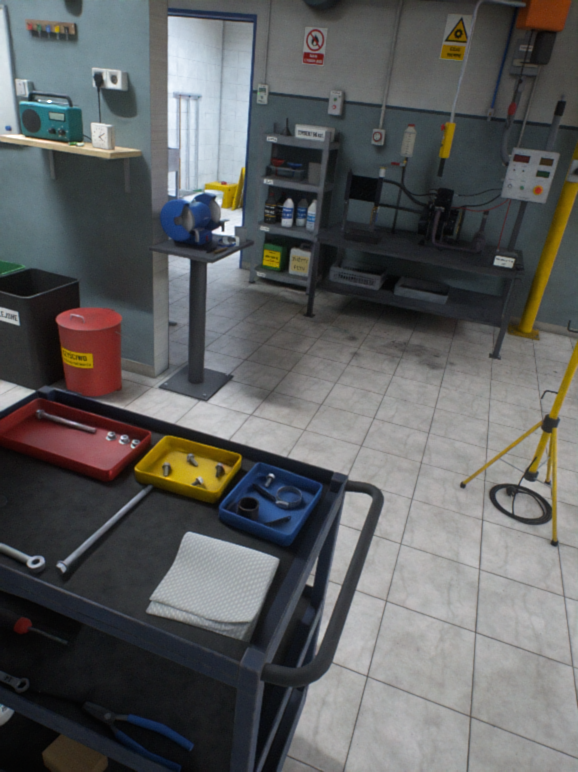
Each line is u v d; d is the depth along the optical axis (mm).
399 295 4184
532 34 3622
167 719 954
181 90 6818
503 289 4501
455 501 2390
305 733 1446
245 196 4925
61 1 2402
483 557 2100
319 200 4367
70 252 2942
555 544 2191
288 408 2959
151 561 853
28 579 768
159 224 2766
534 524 2300
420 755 1427
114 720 939
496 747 1465
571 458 2805
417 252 3862
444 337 4163
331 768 1376
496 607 1890
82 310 2786
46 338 2787
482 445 2828
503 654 1725
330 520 968
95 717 936
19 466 1024
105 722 930
